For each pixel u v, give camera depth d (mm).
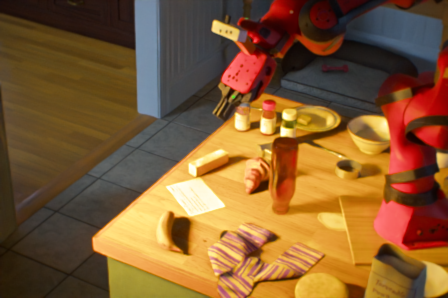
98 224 3682
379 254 1818
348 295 1919
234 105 1938
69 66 4958
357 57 4923
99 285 3346
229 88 1948
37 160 4096
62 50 5138
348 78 4767
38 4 5389
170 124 4426
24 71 4888
